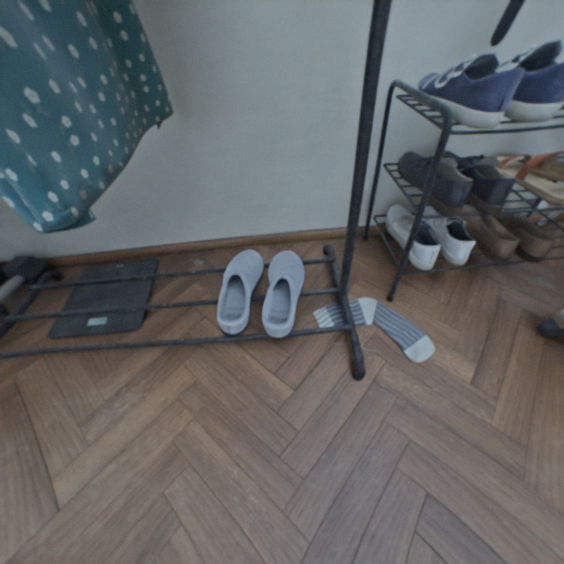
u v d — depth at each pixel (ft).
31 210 0.765
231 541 1.440
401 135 2.432
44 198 0.767
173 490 1.605
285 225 3.124
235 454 1.750
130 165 2.382
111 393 2.044
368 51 1.127
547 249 2.256
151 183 2.548
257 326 2.473
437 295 2.631
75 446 1.789
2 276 2.907
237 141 2.353
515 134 2.492
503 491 1.555
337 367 2.179
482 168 2.103
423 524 1.463
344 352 2.268
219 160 2.468
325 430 1.848
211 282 2.855
